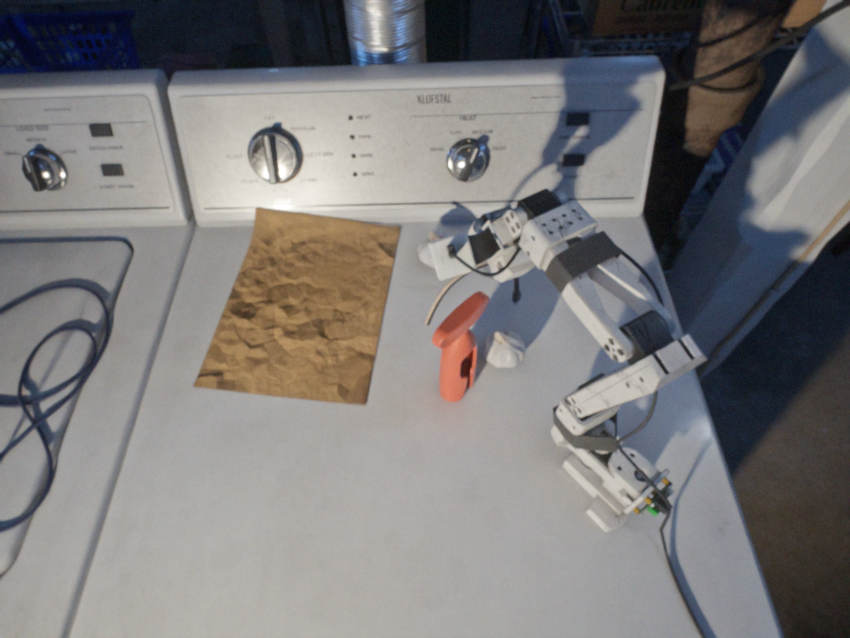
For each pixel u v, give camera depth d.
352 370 0.672
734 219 0.910
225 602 0.532
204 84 0.730
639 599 0.521
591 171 0.767
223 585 0.541
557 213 0.438
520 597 0.525
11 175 0.781
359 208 0.797
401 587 0.534
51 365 0.683
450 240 0.482
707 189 1.350
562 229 0.429
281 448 0.619
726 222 0.935
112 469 0.609
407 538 0.560
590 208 0.793
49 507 0.586
